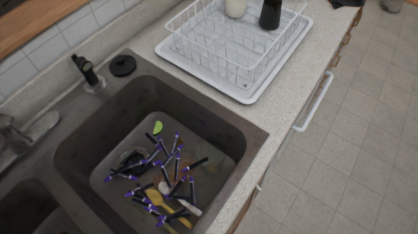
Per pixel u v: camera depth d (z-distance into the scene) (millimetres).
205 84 753
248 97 719
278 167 1514
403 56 2113
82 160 715
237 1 866
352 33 2288
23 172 571
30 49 601
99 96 719
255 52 834
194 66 794
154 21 937
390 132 1656
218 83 750
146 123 880
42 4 639
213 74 774
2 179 556
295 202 1387
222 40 870
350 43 2203
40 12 617
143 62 803
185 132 859
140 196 701
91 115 681
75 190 559
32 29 574
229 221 525
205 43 787
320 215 1340
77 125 659
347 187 1434
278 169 1506
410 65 2047
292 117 685
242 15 921
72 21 670
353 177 1470
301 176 1479
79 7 669
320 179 1467
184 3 1009
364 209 1352
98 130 725
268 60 746
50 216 674
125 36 848
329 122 1708
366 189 1423
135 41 868
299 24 879
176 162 780
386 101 1816
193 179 752
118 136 812
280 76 774
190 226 676
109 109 729
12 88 600
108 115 735
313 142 1616
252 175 587
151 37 881
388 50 2156
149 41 869
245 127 661
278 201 1391
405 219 1304
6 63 561
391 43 2214
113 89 735
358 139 1627
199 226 514
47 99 694
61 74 701
